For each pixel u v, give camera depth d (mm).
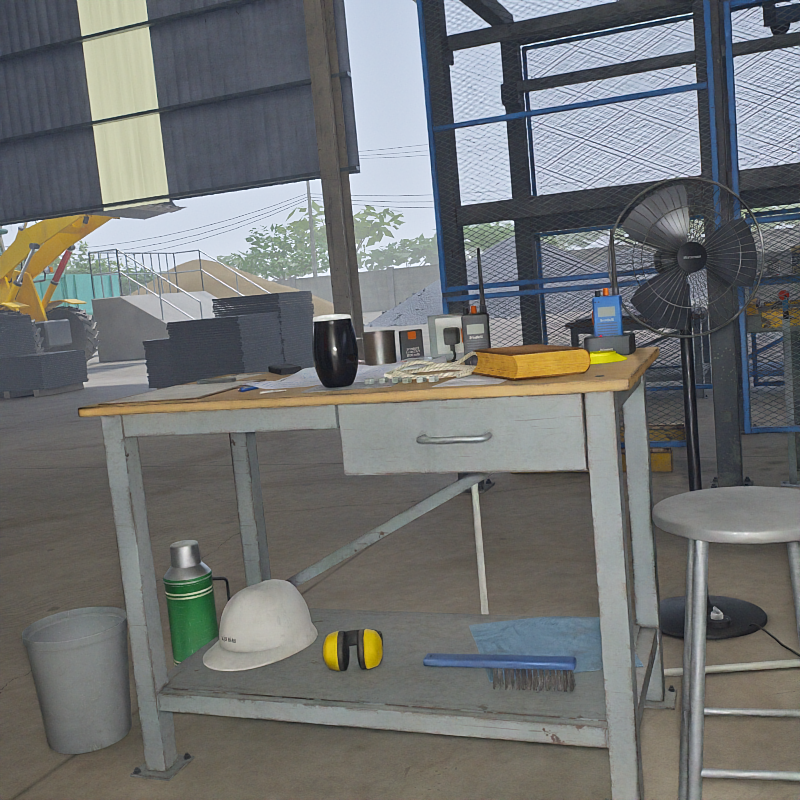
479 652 2013
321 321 1752
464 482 2237
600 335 1966
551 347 1704
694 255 2393
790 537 1294
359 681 1923
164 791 1916
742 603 2605
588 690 1784
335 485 4874
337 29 12333
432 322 2224
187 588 2410
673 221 2422
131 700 2385
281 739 2096
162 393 1999
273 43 12706
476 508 2285
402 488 4646
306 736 2099
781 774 1367
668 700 2098
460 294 4323
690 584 1539
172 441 7112
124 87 13696
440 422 1663
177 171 13559
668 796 1728
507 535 3607
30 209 14677
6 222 14794
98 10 13704
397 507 4246
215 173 13327
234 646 2086
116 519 1937
